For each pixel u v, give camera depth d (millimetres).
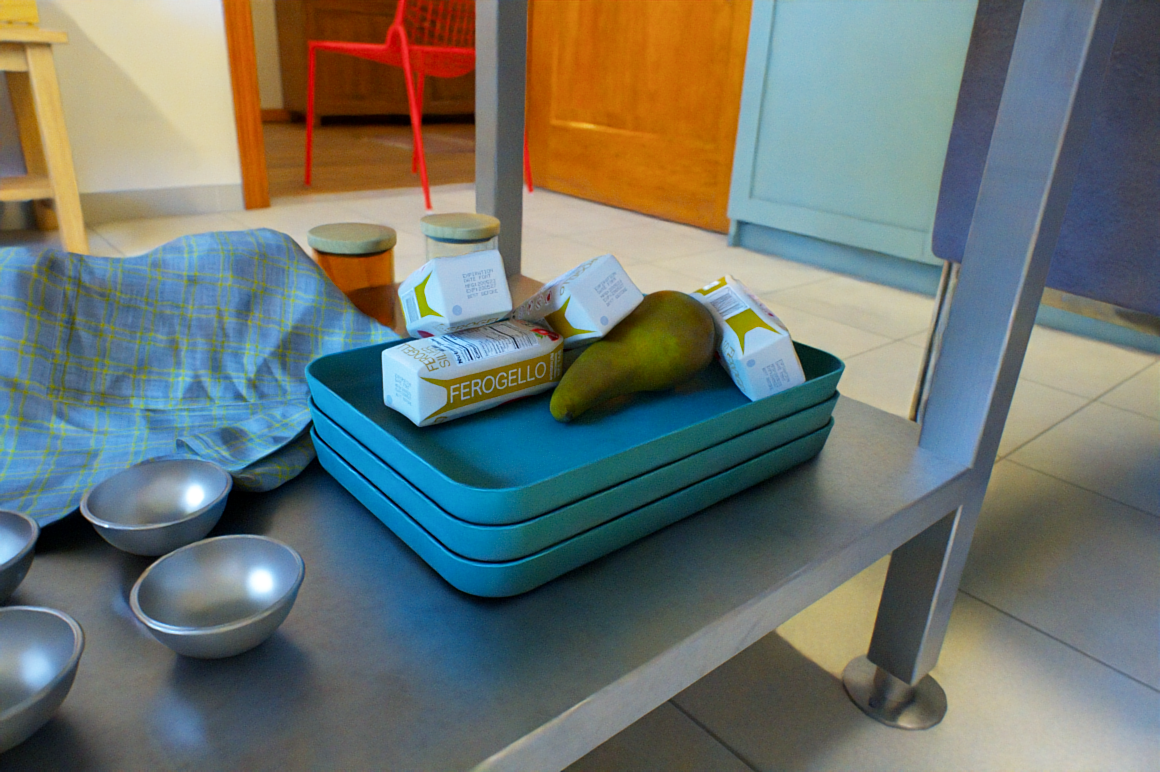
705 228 2303
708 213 2283
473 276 434
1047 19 443
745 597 392
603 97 2505
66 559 393
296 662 336
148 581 337
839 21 1749
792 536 444
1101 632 725
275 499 453
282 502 451
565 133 2671
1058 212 482
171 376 563
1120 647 707
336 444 451
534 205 2561
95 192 2019
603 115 2524
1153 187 603
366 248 662
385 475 406
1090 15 427
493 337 470
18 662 314
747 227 2107
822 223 1880
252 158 2234
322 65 4299
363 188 2699
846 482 505
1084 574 808
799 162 1900
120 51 1966
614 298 471
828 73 1795
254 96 2189
